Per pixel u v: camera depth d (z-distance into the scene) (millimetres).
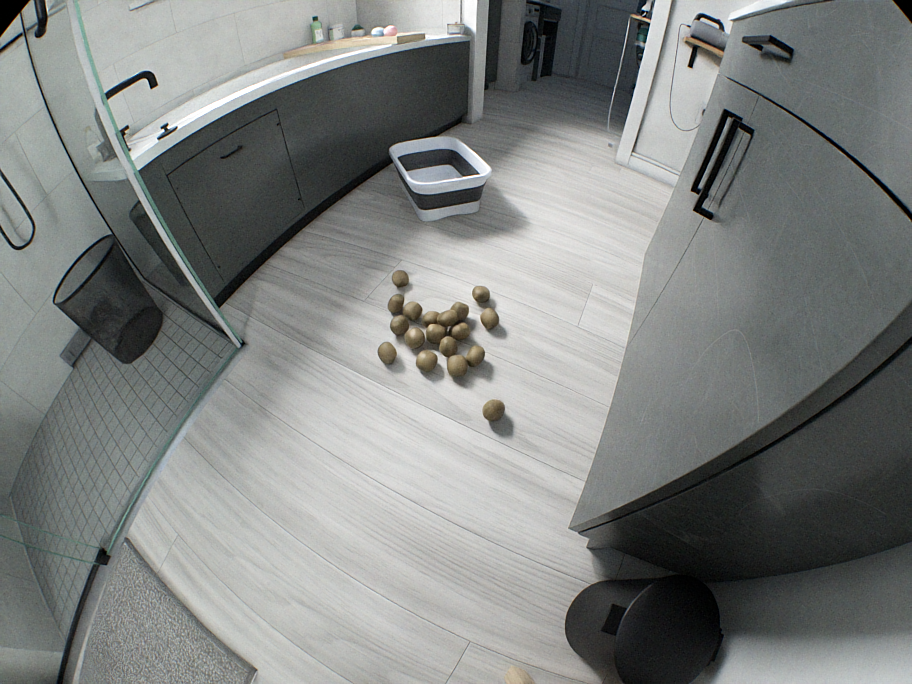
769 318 191
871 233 80
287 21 911
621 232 1125
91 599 422
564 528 630
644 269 856
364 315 886
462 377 797
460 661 499
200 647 440
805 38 89
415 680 476
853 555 185
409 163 1191
